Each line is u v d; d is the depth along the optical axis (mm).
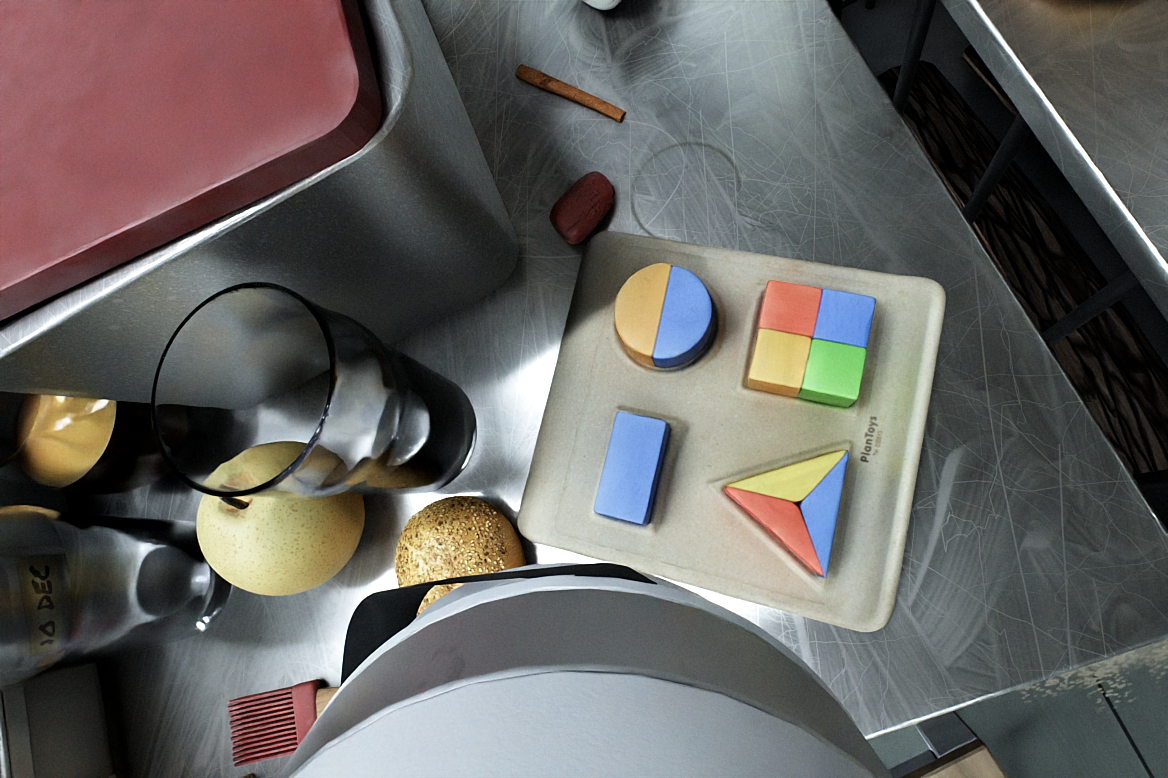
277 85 227
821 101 399
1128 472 323
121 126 244
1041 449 334
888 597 321
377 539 421
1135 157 312
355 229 298
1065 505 327
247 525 355
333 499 380
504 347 423
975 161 627
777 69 410
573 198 402
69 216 242
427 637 79
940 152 635
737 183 403
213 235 243
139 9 253
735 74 417
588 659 65
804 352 339
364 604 128
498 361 422
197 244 244
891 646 335
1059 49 330
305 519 365
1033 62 332
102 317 286
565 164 437
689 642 72
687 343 351
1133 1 325
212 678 434
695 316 352
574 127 440
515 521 399
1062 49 330
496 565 368
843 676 338
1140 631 310
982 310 353
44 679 418
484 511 383
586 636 69
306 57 226
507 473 407
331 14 227
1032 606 323
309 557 369
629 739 52
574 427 380
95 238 236
